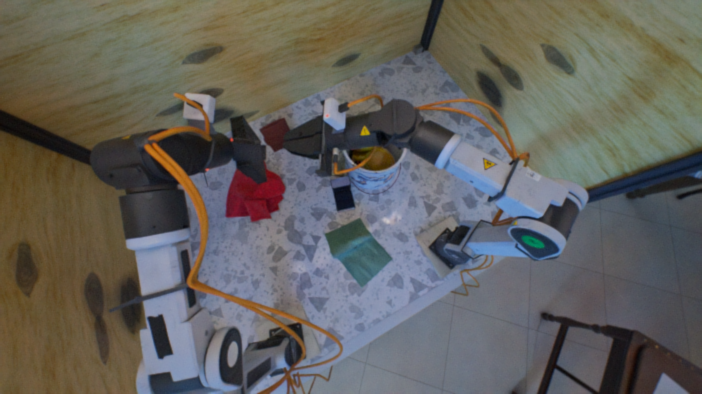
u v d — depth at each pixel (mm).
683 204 1486
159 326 256
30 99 521
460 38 821
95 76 543
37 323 426
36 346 410
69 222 562
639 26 449
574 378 1073
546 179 318
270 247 739
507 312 1305
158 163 247
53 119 575
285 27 657
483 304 1320
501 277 1364
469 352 1246
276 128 750
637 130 519
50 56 479
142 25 507
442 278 692
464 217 760
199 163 308
